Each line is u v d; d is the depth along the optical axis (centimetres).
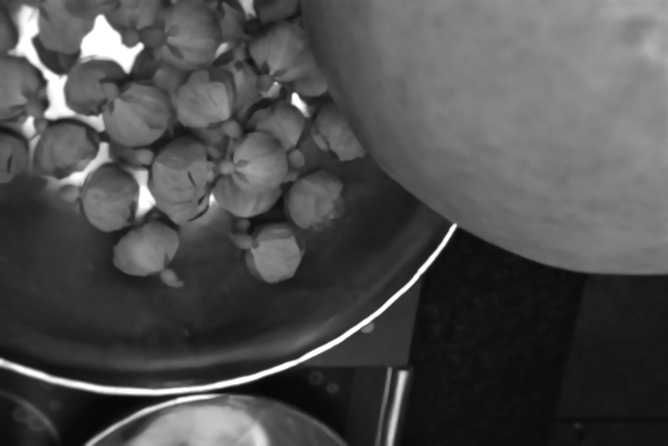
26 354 36.6
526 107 7.0
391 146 8.4
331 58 8.5
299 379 55.6
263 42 37.5
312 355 38.9
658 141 6.8
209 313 41.3
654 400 166.5
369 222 41.5
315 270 41.7
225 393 45.7
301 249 41.0
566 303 154.6
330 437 48.5
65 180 42.1
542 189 7.5
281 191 42.5
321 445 52.7
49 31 37.5
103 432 44.8
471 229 9.0
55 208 41.8
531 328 154.7
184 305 41.6
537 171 7.3
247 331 40.4
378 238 40.9
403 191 40.8
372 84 7.9
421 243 39.2
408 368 50.5
